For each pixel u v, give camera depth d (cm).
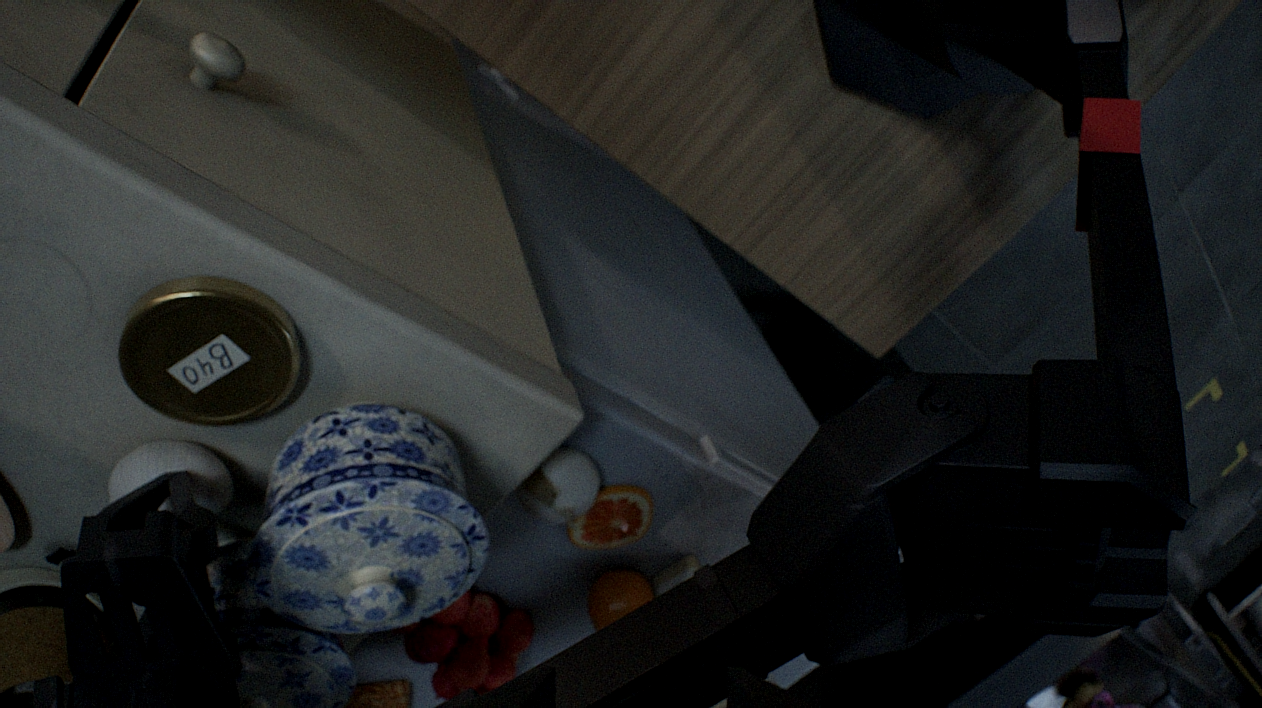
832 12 52.1
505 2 47.5
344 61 66.4
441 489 40.0
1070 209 184.2
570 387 52.5
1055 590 26.3
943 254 68.8
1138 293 28.3
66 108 34.5
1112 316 28.0
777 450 88.5
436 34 95.1
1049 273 195.3
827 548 23.9
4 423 40.3
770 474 77.2
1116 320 27.8
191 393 41.1
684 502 71.7
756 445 84.4
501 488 52.9
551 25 49.0
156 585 30.8
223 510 47.9
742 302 175.2
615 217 109.6
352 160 54.2
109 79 39.6
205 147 42.1
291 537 38.9
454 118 77.1
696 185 58.4
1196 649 232.8
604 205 109.8
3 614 43.3
